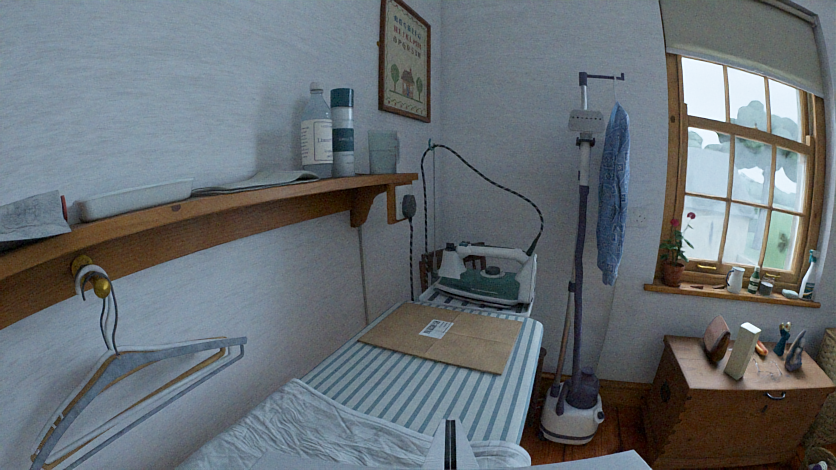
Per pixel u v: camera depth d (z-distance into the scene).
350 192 0.871
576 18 1.111
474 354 0.593
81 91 0.210
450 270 0.885
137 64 0.286
